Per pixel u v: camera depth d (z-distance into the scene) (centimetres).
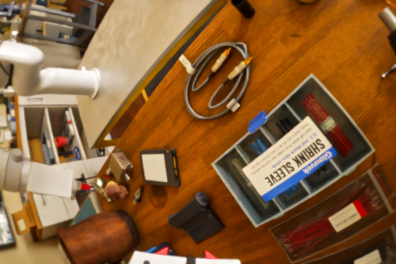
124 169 40.3
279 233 23.8
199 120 30.6
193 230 32.0
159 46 47.0
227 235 28.9
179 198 34.4
